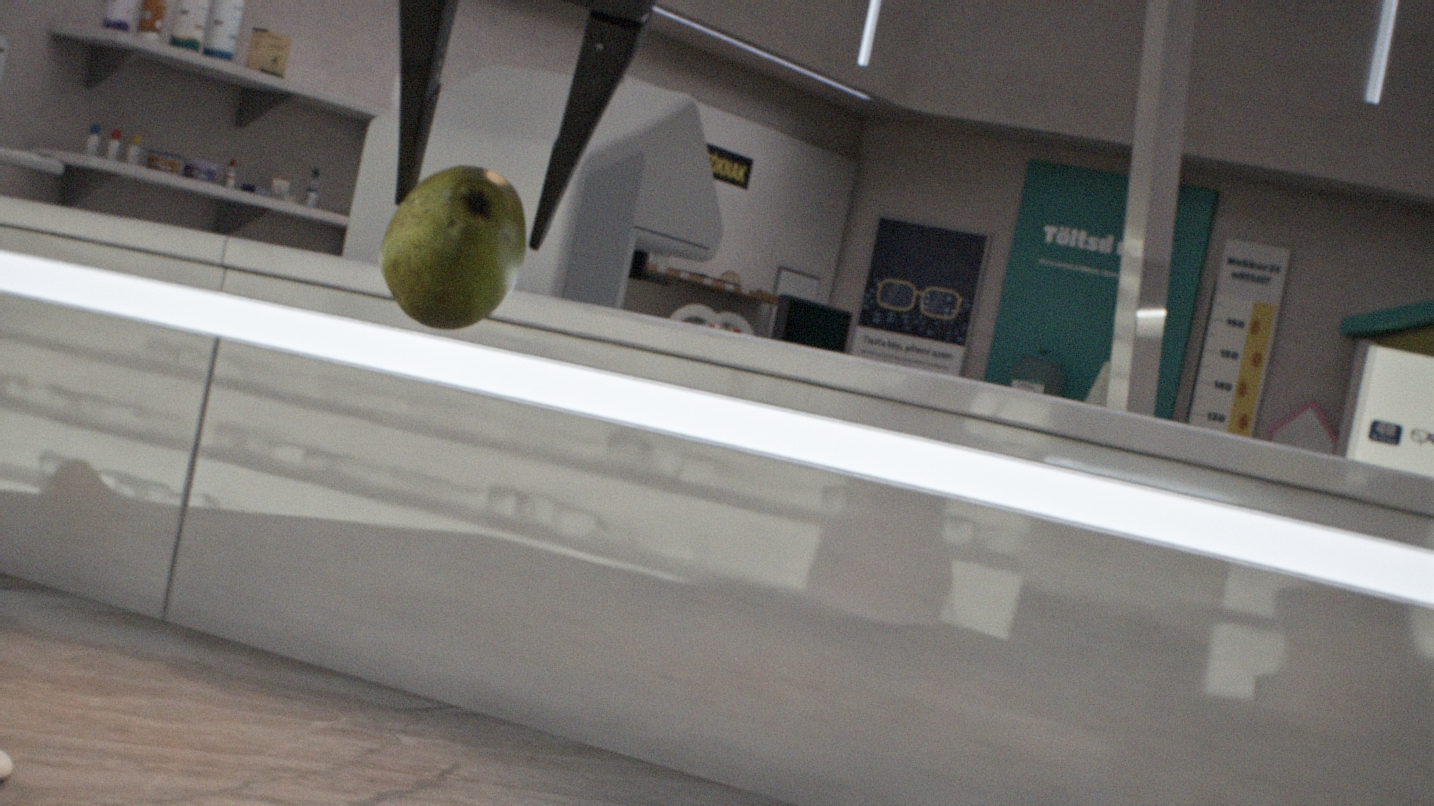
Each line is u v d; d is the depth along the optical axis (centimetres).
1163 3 474.1
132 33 647.3
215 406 205.8
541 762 169.8
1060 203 911.7
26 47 619.7
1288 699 164.9
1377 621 162.2
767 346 181.5
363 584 198.8
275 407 203.0
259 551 203.5
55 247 213.3
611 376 190.4
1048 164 913.9
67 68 632.3
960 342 929.9
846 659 179.7
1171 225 485.4
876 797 178.5
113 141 631.2
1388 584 163.0
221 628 205.1
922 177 939.3
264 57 667.3
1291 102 833.1
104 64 635.5
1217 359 884.2
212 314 207.5
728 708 183.9
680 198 229.0
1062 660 172.3
